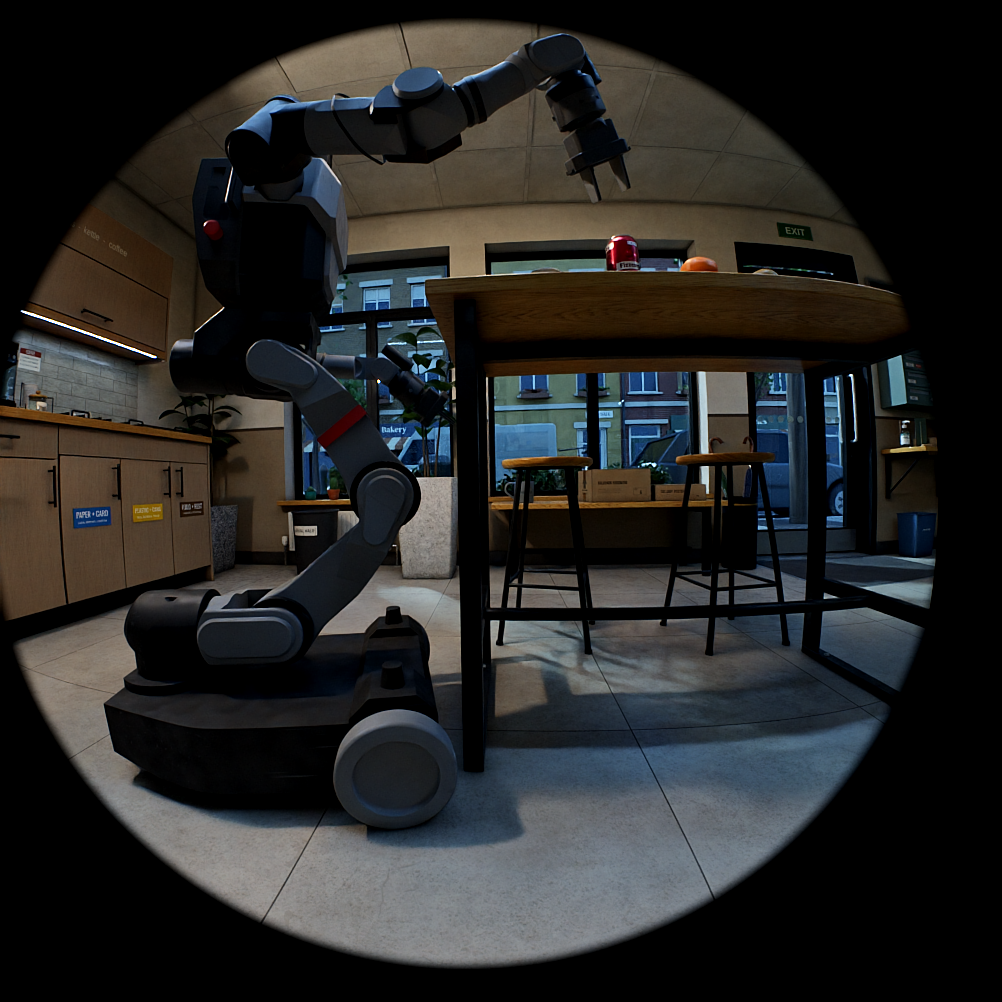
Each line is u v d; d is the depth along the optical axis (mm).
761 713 906
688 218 2715
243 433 3032
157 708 680
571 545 2841
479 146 2255
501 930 438
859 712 821
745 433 2720
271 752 650
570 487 1410
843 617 1487
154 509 2029
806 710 886
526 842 596
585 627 1353
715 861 508
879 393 2615
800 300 713
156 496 2047
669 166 2352
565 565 2827
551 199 2760
